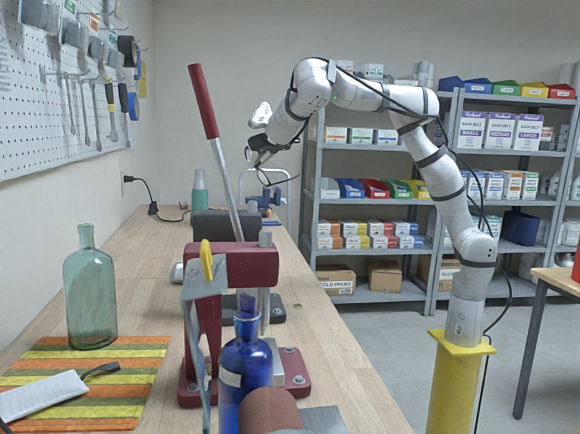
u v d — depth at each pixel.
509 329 2.895
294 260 1.364
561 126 3.078
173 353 0.789
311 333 0.889
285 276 1.216
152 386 0.689
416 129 1.080
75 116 1.129
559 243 3.168
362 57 2.955
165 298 1.029
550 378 2.333
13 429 0.578
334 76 0.863
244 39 2.782
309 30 2.845
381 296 2.957
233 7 2.723
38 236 0.945
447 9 2.985
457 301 1.144
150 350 0.788
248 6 2.738
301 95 0.848
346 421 0.629
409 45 2.996
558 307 3.311
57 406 0.627
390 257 3.382
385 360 2.430
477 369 1.166
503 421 1.965
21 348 0.784
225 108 2.865
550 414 2.032
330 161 3.094
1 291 0.785
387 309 3.120
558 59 3.237
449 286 3.101
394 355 2.489
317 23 2.843
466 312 1.133
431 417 1.245
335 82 0.896
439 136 3.081
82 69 1.188
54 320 0.895
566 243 3.211
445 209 1.104
